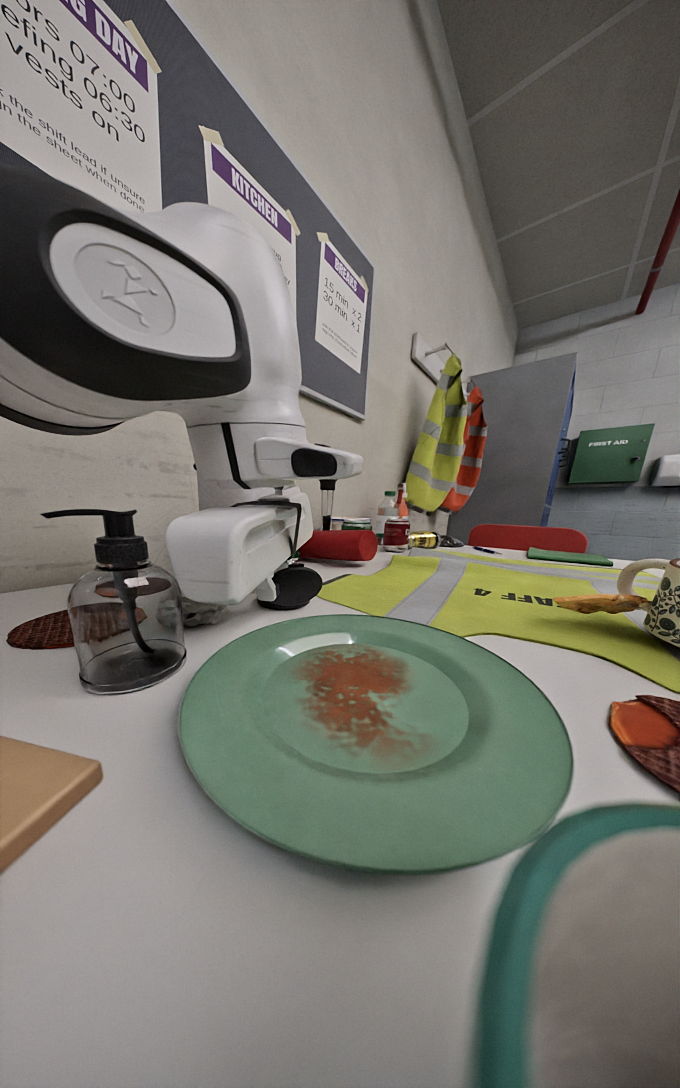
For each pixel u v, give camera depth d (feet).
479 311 5.020
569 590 1.414
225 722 0.458
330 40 1.921
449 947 0.255
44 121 1.043
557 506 7.619
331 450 0.641
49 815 0.333
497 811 0.330
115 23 1.132
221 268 0.497
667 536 6.539
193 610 0.847
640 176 4.032
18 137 1.006
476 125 3.539
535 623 0.985
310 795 0.345
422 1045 0.209
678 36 2.845
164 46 1.254
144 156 1.267
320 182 2.060
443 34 2.843
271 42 1.642
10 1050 0.203
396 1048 0.207
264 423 0.648
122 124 1.197
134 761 0.431
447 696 0.579
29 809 0.327
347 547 1.753
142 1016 0.218
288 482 0.771
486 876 0.306
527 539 3.743
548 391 4.543
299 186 1.871
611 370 6.631
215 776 0.362
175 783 0.399
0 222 0.305
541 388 4.587
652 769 0.424
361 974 0.240
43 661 0.692
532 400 4.678
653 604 0.859
